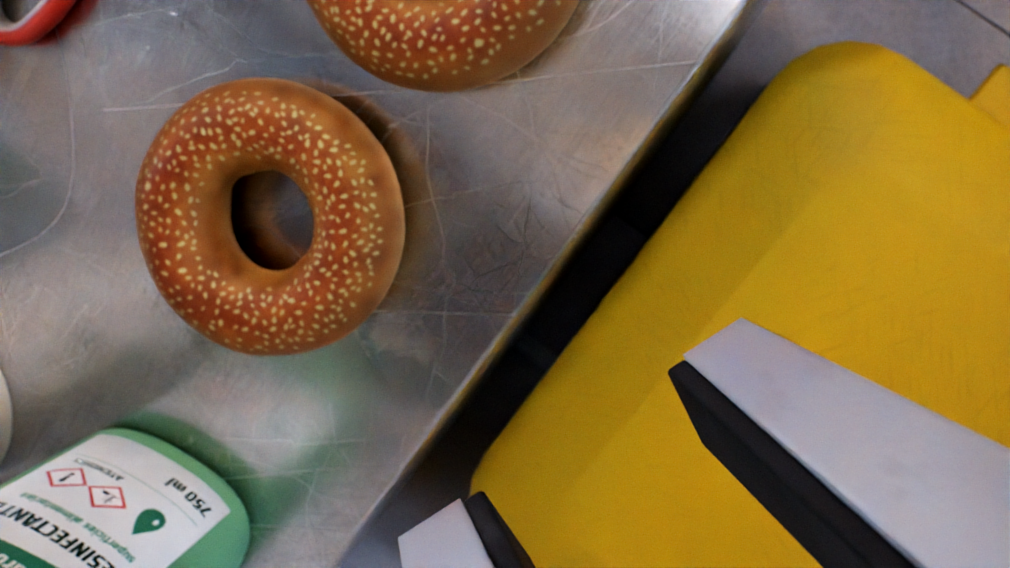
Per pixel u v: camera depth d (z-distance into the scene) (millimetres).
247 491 382
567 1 283
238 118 309
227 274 329
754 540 606
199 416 379
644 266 596
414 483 843
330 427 366
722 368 74
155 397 382
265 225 352
